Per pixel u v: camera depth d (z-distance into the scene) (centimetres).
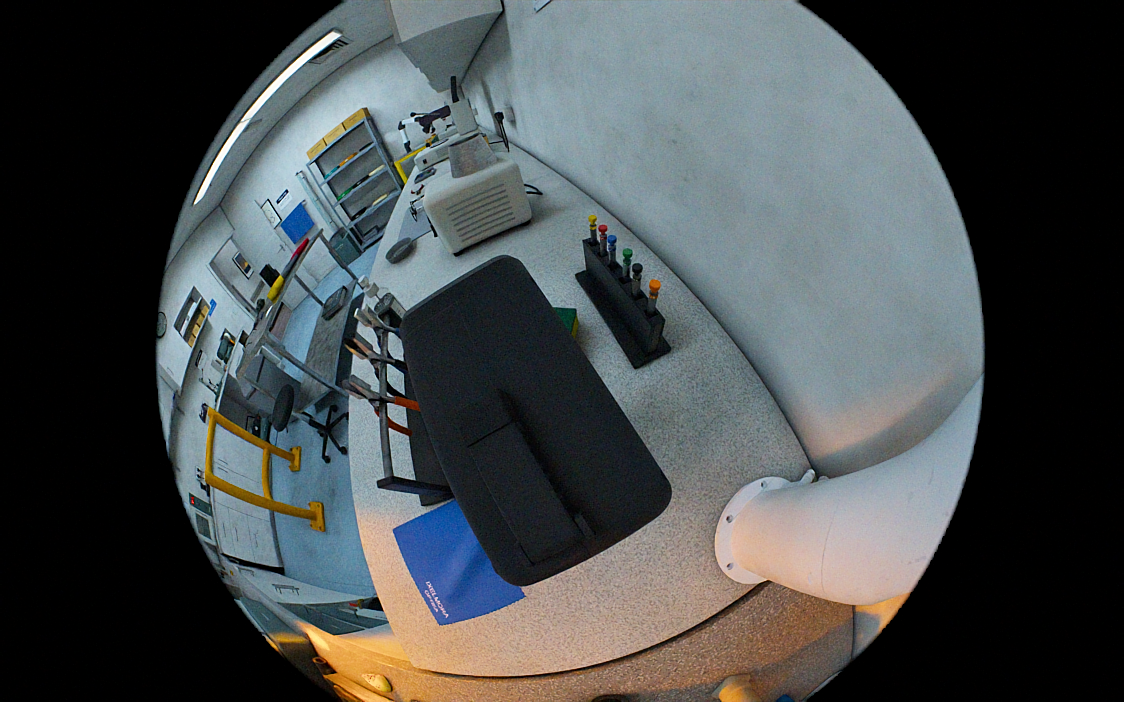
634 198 39.5
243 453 84.5
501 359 9.2
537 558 6.0
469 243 48.0
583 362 9.3
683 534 20.7
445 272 47.4
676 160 25.3
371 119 159.3
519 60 41.0
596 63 23.1
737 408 26.2
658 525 21.7
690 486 23.1
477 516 7.1
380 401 20.9
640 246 42.3
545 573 6.3
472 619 17.4
